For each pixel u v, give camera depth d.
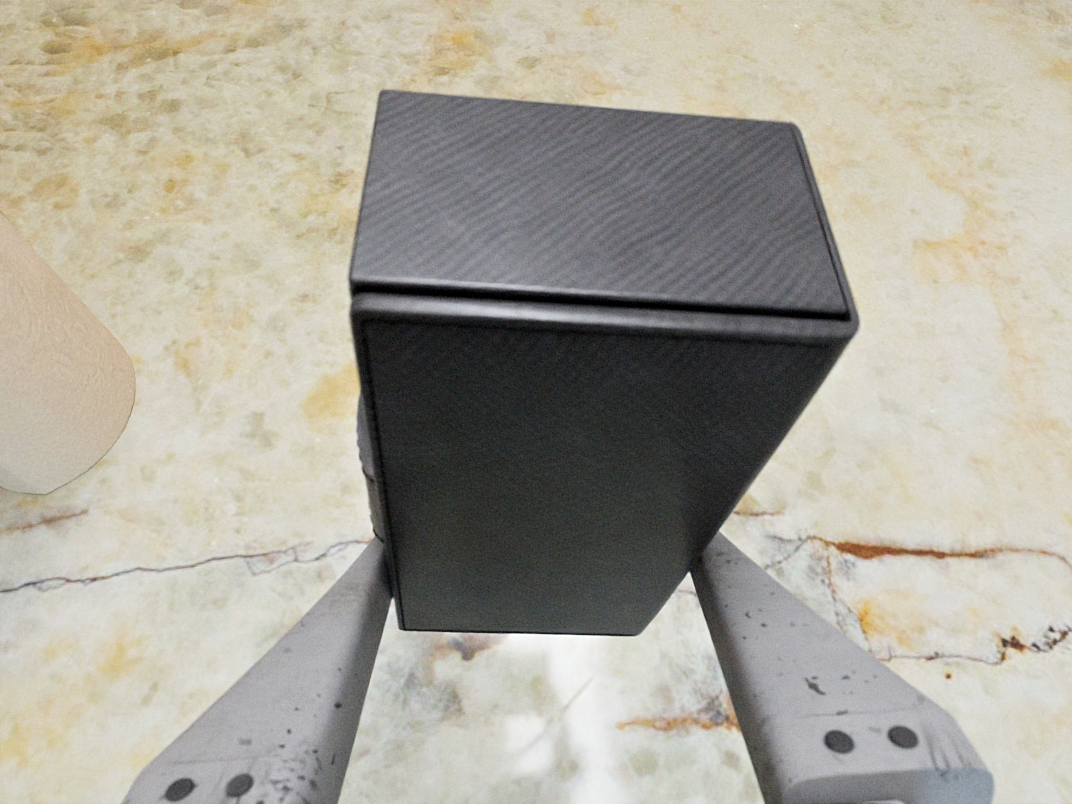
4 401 0.384
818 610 0.446
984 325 0.535
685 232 0.119
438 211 0.116
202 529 0.453
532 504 0.150
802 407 0.124
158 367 0.498
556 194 0.121
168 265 0.532
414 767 0.403
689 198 0.123
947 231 0.570
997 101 0.630
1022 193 0.588
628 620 0.214
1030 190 0.590
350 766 0.402
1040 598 0.454
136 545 0.448
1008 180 0.593
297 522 0.457
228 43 0.626
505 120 0.130
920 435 0.497
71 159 0.568
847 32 0.659
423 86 0.613
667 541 0.167
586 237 0.116
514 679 0.424
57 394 0.412
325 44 0.629
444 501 0.150
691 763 0.409
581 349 0.111
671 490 0.146
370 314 0.105
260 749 0.136
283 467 0.472
